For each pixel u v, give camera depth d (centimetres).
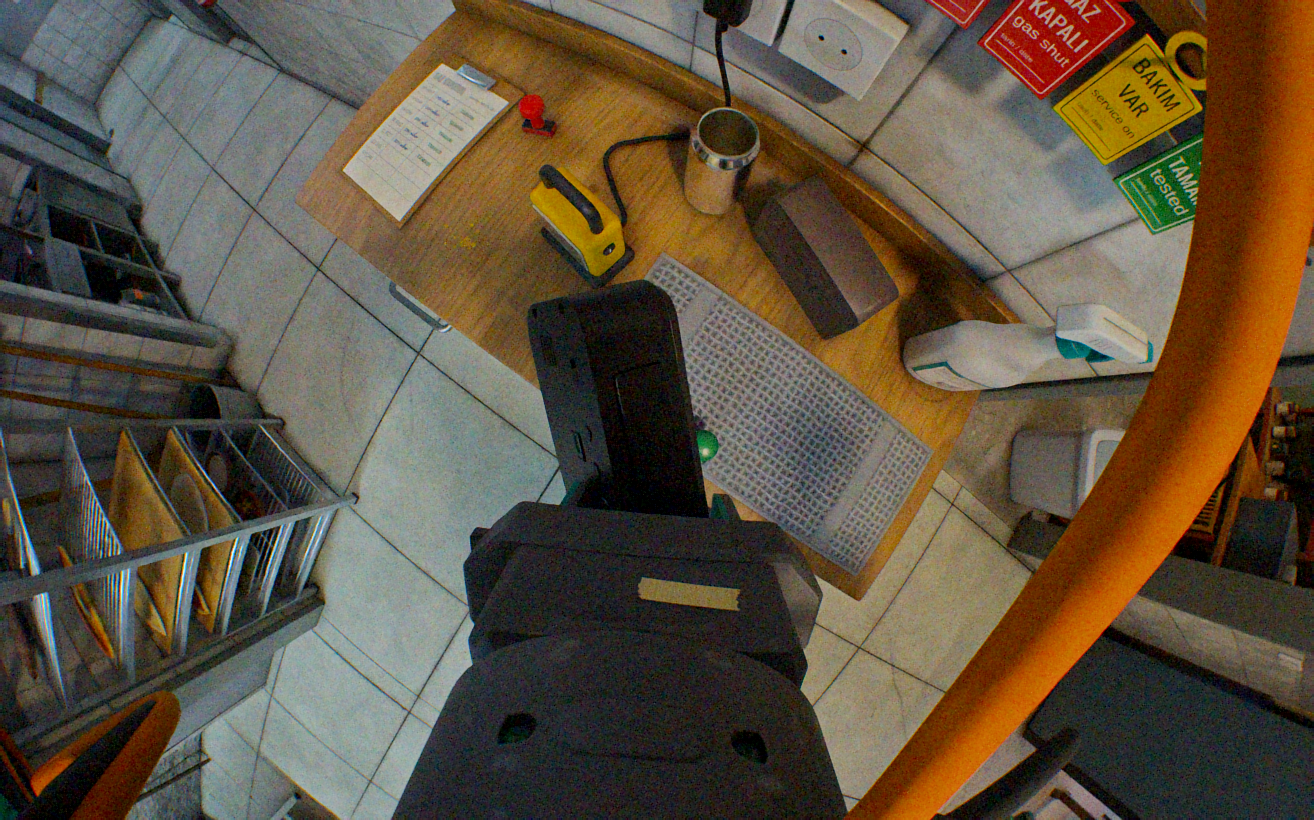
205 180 132.4
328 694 130.1
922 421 48.8
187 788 104.9
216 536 68.6
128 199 117.3
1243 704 42.8
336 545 132.5
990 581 140.6
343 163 47.0
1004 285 42.6
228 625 87.1
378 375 134.7
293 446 132.6
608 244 39.6
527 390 136.5
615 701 5.7
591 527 14.2
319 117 135.6
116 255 105.0
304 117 135.3
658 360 18.6
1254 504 50.6
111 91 126.5
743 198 48.7
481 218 47.6
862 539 48.0
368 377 134.5
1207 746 48.0
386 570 133.1
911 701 138.4
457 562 134.2
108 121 126.8
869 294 38.7
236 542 79.2
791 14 26.8
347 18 65.2
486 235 47.5
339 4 59.5
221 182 132.9
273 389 132.7
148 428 69.7
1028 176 28.3
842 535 47.9
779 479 47.7
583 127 48.3
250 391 132.2
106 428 54.3
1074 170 24.0
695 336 47.8
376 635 132.1
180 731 68.8
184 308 131.0
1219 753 40.9
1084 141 19.4
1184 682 75.5
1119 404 145.3
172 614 59.2
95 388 68.5
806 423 48.0
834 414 48.1
